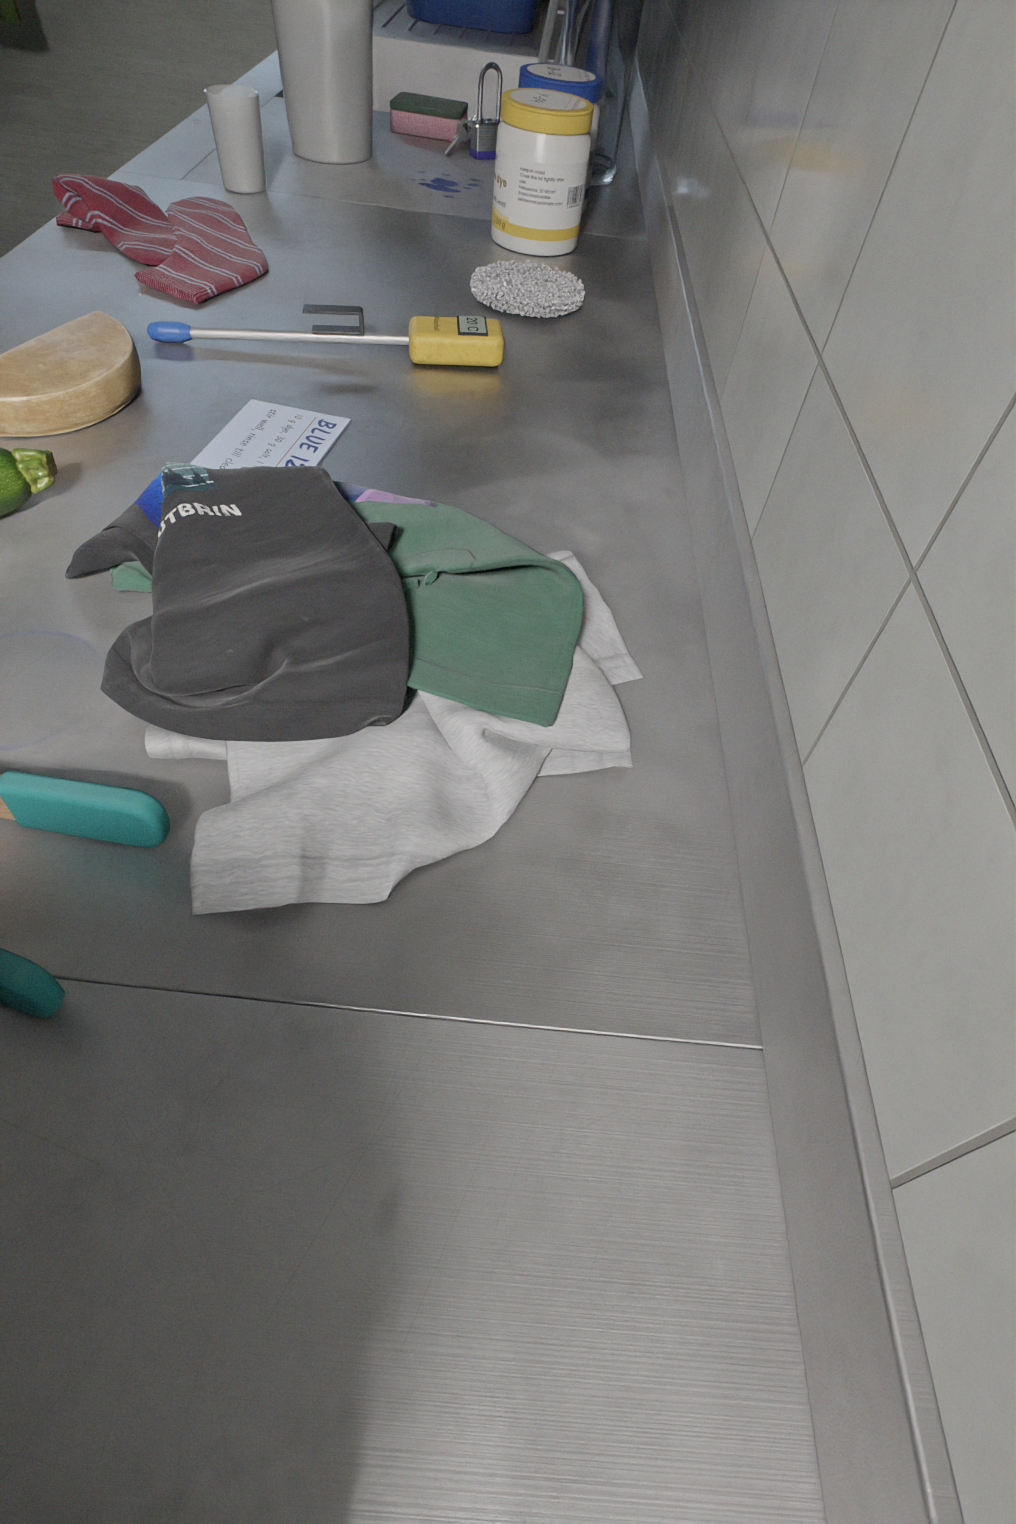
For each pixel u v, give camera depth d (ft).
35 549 1.433
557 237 2.575
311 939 1.009
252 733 1.145
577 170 2.458
